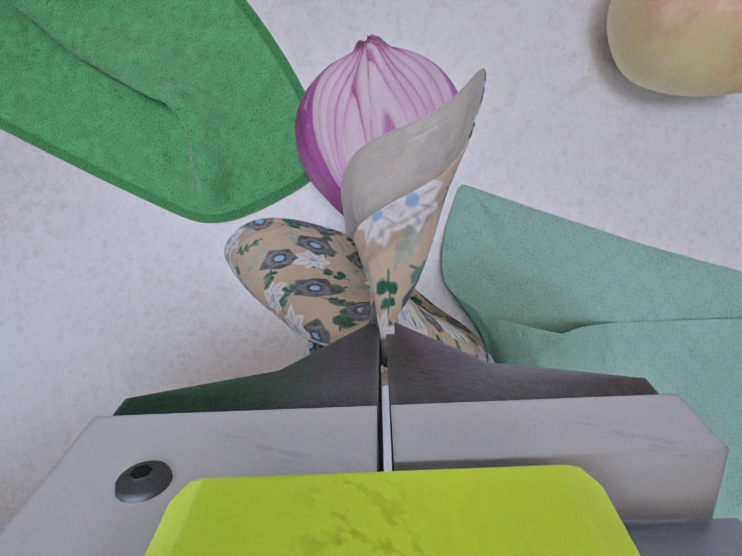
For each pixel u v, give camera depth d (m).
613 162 0.268
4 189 0.253
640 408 0.067
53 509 0.056
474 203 0.264
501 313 0.268
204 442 0.065
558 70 0.264
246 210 0.257
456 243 0.263
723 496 0.269
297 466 0.060
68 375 0.259
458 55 0.261
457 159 0.113
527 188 0.267
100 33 0.239
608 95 0.266
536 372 0.084
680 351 0.272
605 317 0.270
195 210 0.254
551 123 0.266
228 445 0.064
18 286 0.256
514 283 0.268
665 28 0.211
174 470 0.061
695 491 0.062
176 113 0.230
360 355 0.100
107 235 0.257
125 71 0.234
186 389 0.083
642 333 0.271
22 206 0.254
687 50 0.212
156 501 0.056
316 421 0.068
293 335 0.264
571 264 0.267
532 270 0.267
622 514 0.063
